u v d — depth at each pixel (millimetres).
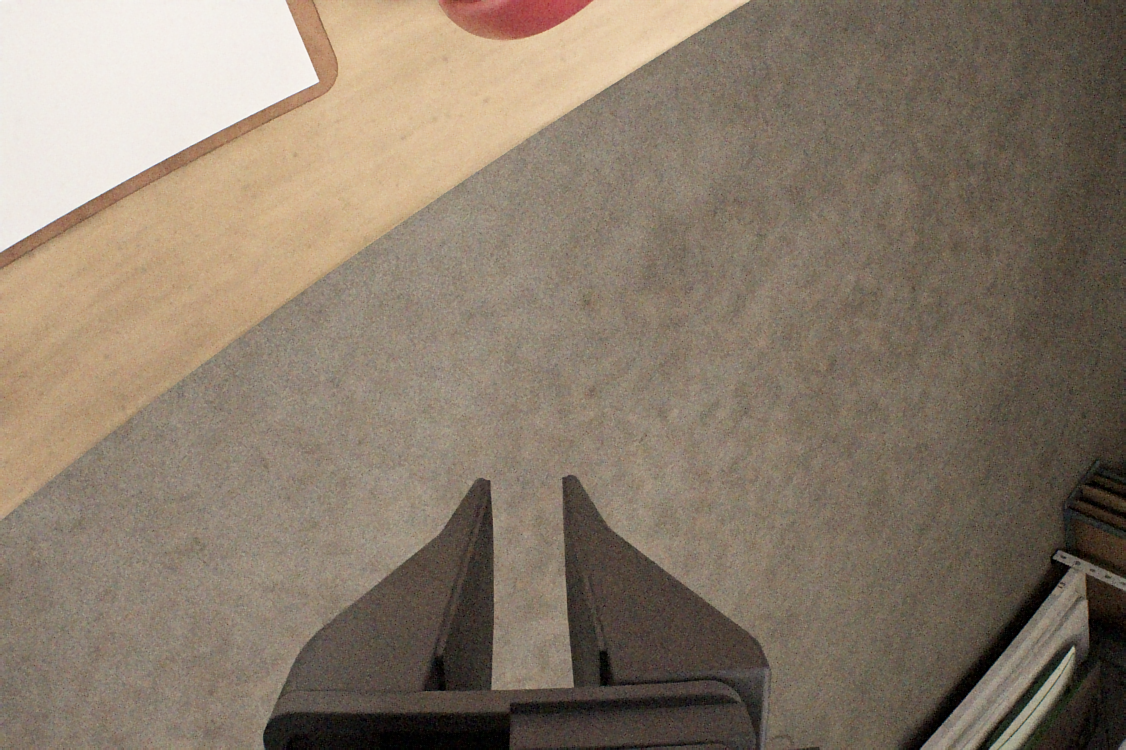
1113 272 2222
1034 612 2465
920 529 1996
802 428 1689
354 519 1264
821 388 1689
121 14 211
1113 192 2131
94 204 222
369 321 1202
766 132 1465
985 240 1858
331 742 114
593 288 1370
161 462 1102
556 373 1375
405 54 258
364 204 265
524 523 1416
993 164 1813
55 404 232
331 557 1260
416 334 1242
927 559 2048
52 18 202
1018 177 1874
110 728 1145
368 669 123
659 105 1345
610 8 288
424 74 263
